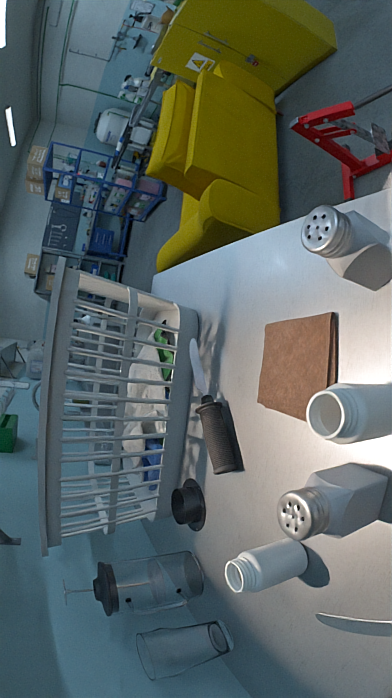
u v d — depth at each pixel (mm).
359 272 231
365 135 973
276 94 1885
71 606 433
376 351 253
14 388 1918
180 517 522
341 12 1227
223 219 1318
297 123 994
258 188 1471
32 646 301
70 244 6064
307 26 1186
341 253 212
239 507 399
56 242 5922
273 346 375
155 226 4419
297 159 1659
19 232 5554
